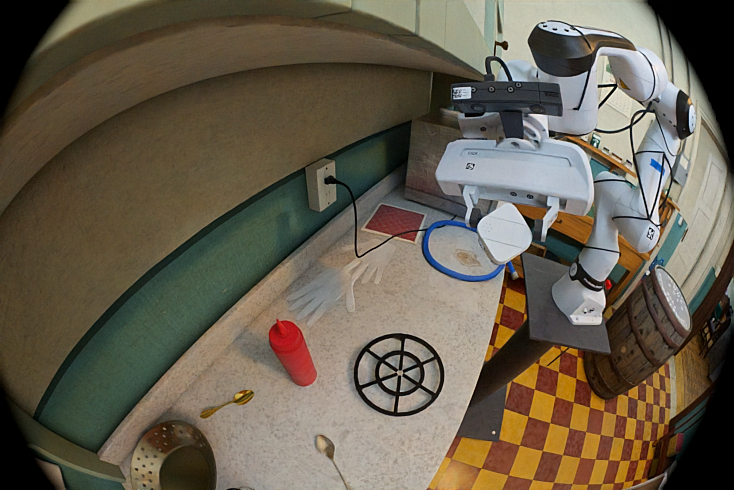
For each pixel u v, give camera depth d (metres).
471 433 0.984
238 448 0.318
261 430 0.354
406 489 0.277
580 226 1.061
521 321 1.515
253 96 0.346
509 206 0.223
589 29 0.102
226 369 0.440
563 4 0.503
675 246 1.087
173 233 0.321
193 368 0.396
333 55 0.223
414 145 0.777
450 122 0.735
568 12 0.529
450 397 0.408
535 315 0.521
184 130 0.270
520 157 0.231
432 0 0.079
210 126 0.306
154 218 0.281
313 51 0.159
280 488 0.271
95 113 0.067
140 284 0.284
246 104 0.343
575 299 0.478
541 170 0.208
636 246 0.273
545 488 0.593
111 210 0.209
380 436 0.359
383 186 0.906
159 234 0.297
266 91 0.363
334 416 0.388
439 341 0.505
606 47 0.097
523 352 0.678
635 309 0.748
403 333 0.504
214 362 0.448
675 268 0.965
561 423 0.891
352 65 0.517
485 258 0.701
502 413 1.040
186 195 0.320
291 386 0.428
